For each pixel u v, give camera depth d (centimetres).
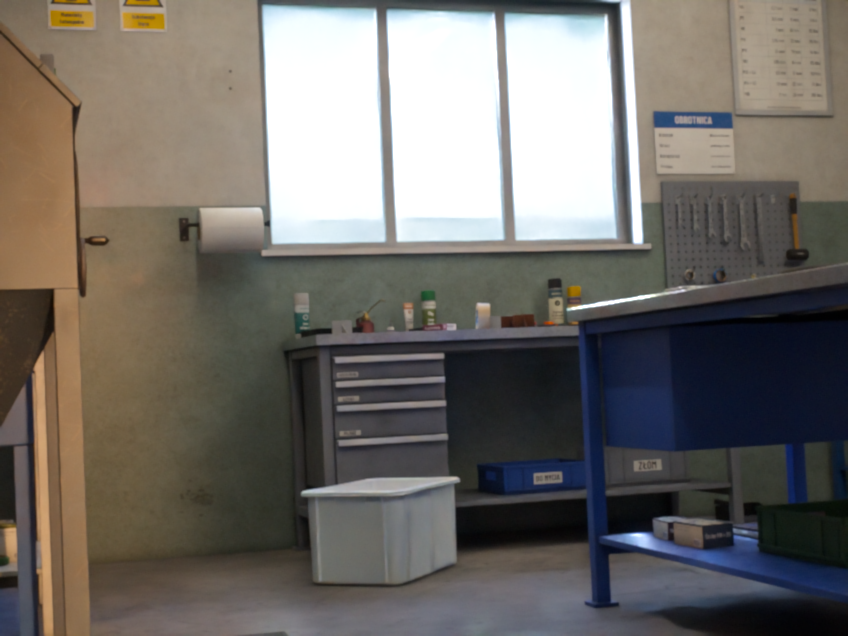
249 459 600.7
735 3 680.0
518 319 578.3
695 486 587.3
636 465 596.9
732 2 678.9
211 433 596.7
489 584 472.1
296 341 577.7
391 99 647.3
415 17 652.8
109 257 588.7
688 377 378.1
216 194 603.4
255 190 608.3
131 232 591.8
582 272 649.5
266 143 626.8
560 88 671.7
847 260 690.1
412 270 626.2
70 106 205.7
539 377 640.5
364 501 481.6
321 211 634.9
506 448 634.1
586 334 420.1
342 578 484.6
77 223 205.1
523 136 664.9
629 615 399.3
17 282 202.2
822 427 388.9
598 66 678.0
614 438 413.7
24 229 202.9
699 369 379.1
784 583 316.2
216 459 596.7
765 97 681.8
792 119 686.2
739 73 678.5
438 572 507.4
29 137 203.8
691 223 665.2
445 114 654.4
